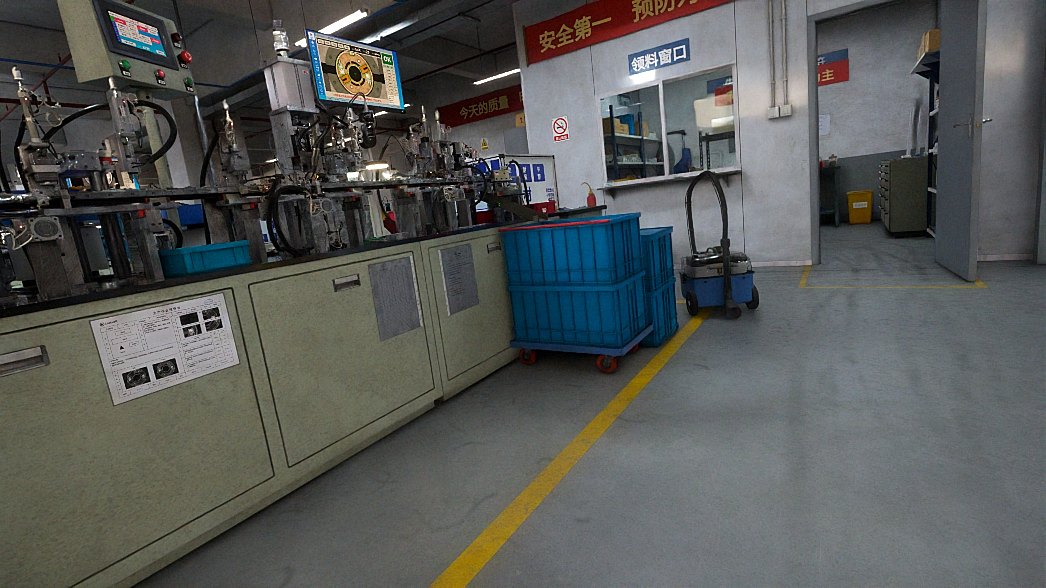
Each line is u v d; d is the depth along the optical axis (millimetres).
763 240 4523
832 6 3892
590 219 2621
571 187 5499
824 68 6953
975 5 2918
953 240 3417
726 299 3023
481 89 10237
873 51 6622
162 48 1655
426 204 2467
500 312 2534
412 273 2019
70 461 1127
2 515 1036
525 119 5641
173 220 1693
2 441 1036
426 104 11145
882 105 6688
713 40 4408
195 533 1342
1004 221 3601
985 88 3512
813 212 4251
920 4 6270
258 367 1489
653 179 4979
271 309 1523
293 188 1633
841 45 6798
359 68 2384
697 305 3091
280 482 1544
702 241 4829
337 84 2280
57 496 1108
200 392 1354
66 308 1123
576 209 3226
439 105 10943
